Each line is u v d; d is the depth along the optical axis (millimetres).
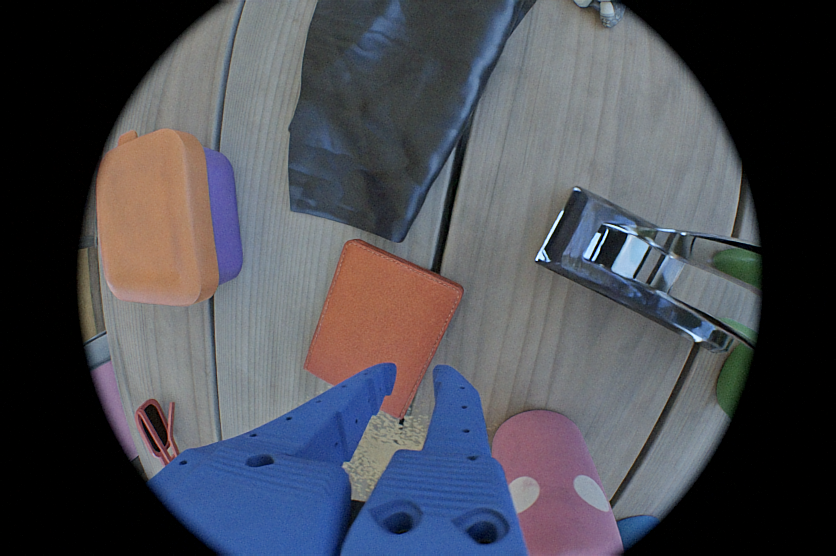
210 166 181
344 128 172
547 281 182
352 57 158
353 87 162
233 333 239
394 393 206
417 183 167
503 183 175
